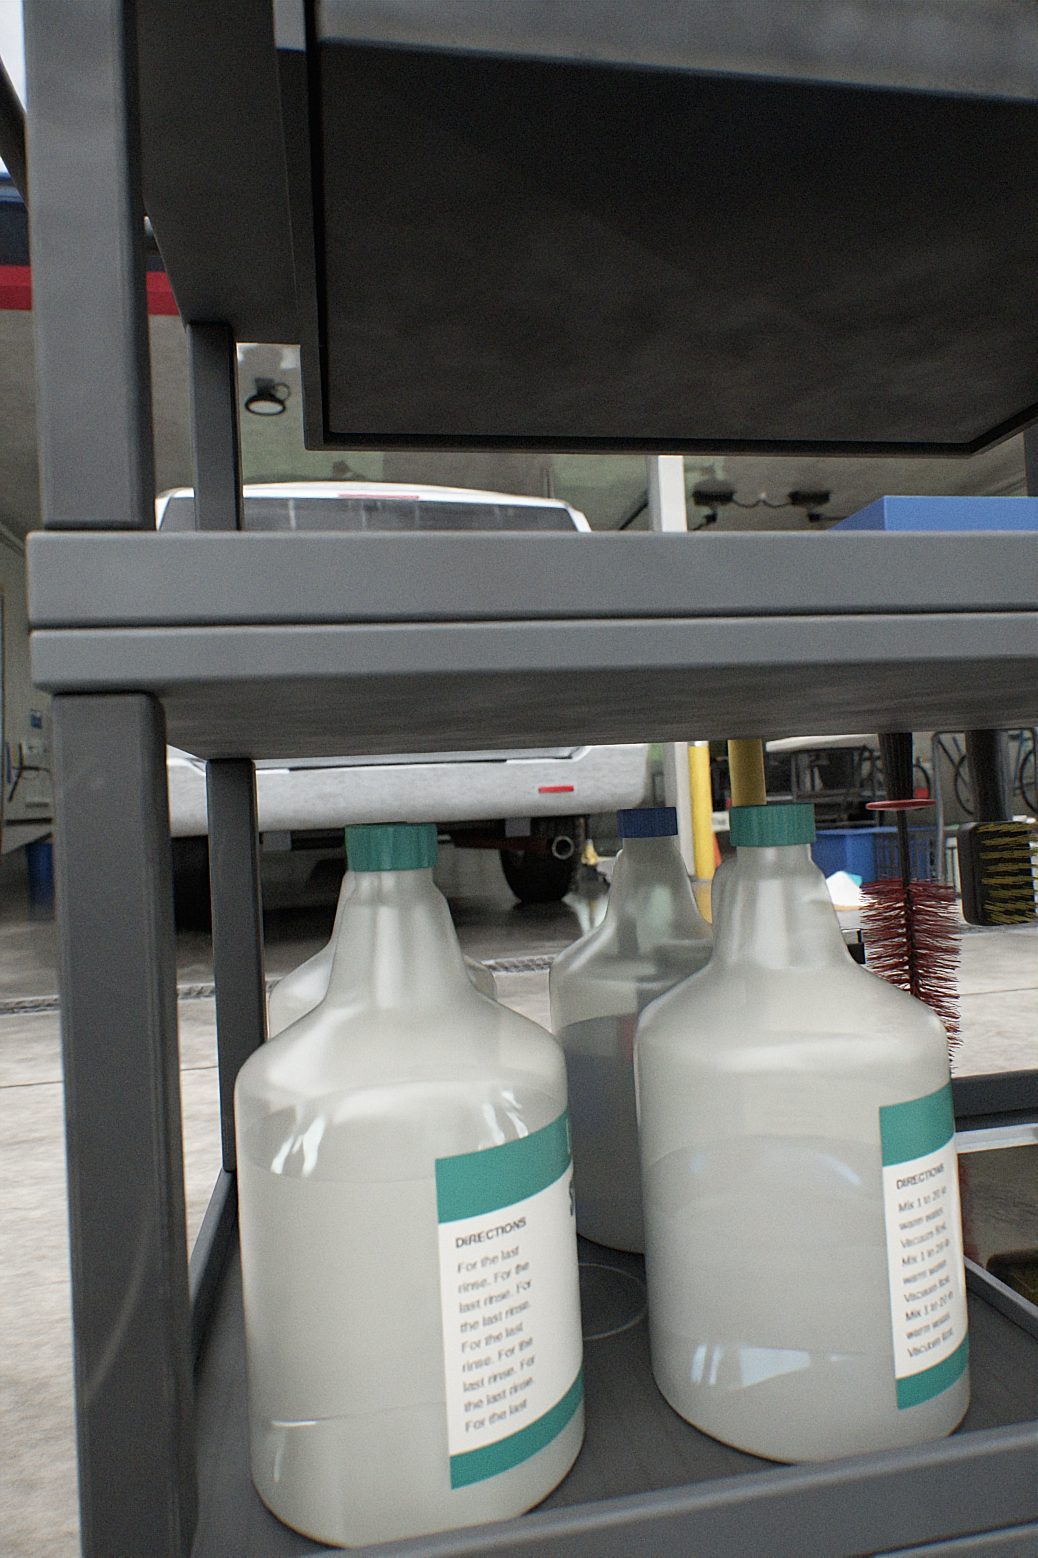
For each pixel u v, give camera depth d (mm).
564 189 509
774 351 708
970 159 502
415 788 3666
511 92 438
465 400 764
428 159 480
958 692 548
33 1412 820
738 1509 386
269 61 522
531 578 385
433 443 845
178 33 501
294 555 369
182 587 362
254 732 564
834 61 446
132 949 357
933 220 554
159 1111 357
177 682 361
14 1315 987
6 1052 2189
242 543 366
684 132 470
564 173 496
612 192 513
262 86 540
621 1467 456
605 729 684
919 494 10760
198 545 363
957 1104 909
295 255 541
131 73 383
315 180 622
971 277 619
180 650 361
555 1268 449
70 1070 352
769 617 404
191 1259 620
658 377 741
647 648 393
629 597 392
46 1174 1389
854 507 11124
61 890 354
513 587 384
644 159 488
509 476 9469
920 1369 452
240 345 6586
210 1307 629
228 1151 766
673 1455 463
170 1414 354
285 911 5189
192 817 3503
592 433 846
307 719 506
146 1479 351
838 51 446
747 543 402
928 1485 400
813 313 655
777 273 602
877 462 9630
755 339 688
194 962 3461
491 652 381
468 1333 415
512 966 3132
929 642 415
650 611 394
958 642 418
